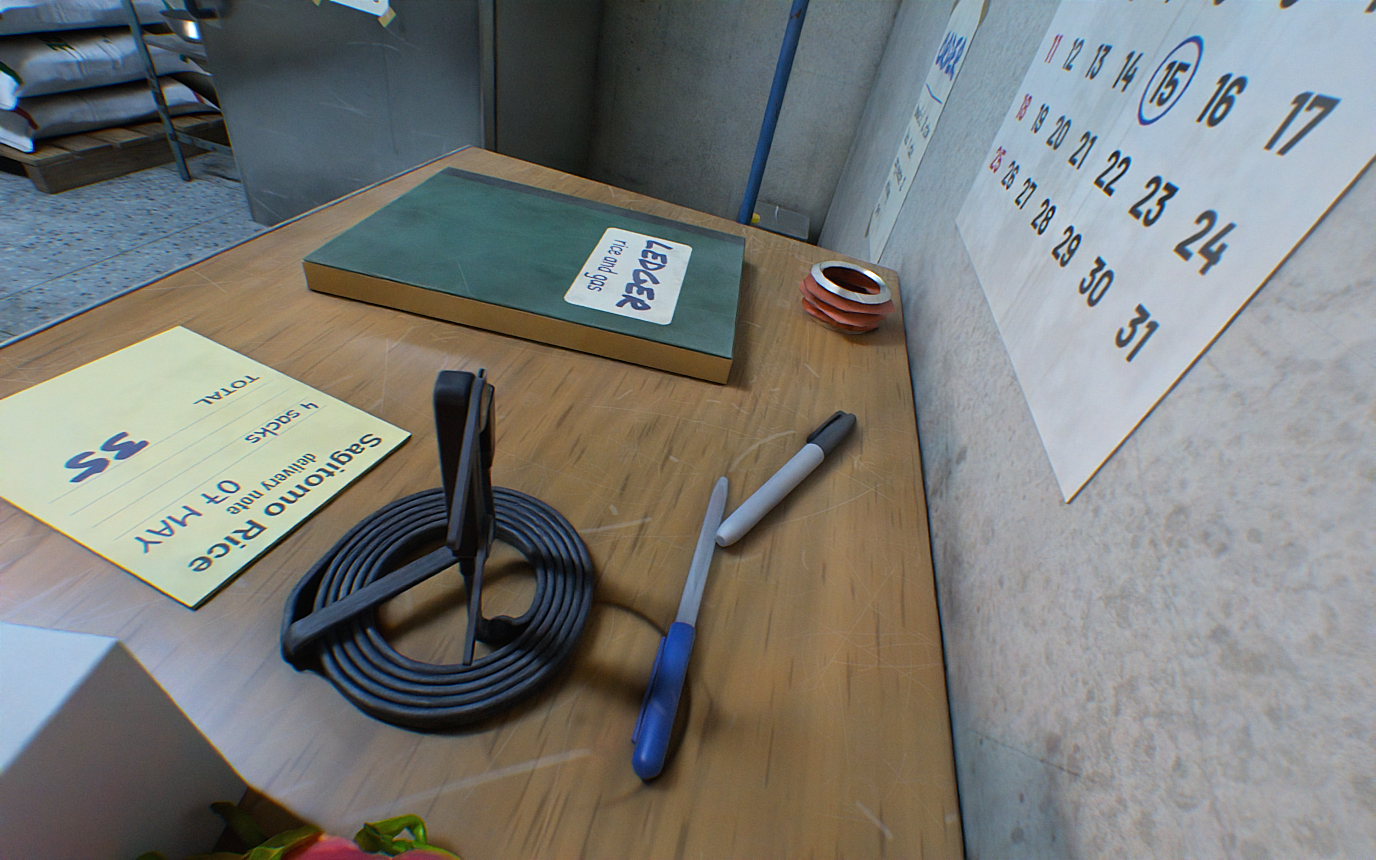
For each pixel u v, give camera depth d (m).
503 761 0.179
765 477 0.304
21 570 0.189
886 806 0.192
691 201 2.072
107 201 1.749
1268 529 0.123
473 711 0.181
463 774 0.174
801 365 0.396
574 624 0.212
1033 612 0.196
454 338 0.338
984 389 0.292
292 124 1.406
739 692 0.213
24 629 0.105
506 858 0.161
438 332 0.339
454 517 0.118
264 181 1.521
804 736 0.205
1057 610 0.184
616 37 1.808
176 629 0.186
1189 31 0.203
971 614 0.237
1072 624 0.175
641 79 1.866
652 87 1.874
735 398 0.351
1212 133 0.176
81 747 0.103
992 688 0.206
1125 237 0.207
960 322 0.357
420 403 0.291
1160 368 0.169
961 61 0.574
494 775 0.176
